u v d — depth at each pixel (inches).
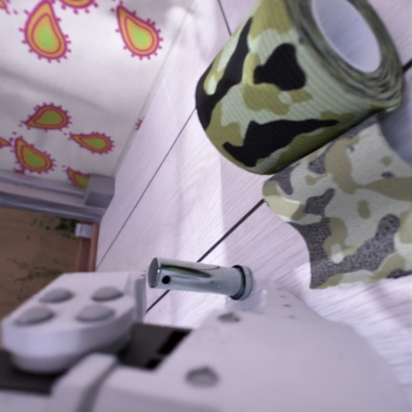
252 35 3.94
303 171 4.47
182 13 13.25
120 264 14.96
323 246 4.98
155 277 5.58
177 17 13.34
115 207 18.50
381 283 4.14
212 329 2.35
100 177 19.77
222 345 2.12
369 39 4.42
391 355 3.88
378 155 3.67
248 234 6.78
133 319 2.46
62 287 2.90
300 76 3.62
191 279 5.78
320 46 3.60
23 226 50.39
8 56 13.86
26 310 2.23
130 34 13.65
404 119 4.36
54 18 12.90
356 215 4.46
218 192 8.30
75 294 2.71
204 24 11.91
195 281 5.82
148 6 12.91
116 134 17.68
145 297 5.24
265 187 5.13
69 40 13.58
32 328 2.08
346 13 4.44
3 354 2.36
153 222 12.24
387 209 4.14
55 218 53.66
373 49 4.37
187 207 9.80
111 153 18.72
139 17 13.18
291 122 4.09
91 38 13.61
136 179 15.78
